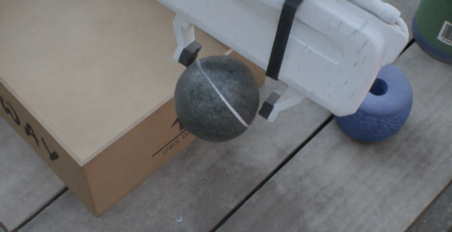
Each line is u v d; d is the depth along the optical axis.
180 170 0.787
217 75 0.555
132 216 0.756
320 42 0.515
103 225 0.749
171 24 0.891
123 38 0.877
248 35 0.536
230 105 0.552
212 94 0.551
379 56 0.500
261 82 0.843
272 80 0.855
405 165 0.799
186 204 0.765
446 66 0.874
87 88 0.836
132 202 0.764
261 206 0.767
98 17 0.893
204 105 0.553
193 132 0.574
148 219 0.755
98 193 0.714
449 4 0.805
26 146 0.797
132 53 0.865
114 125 0.810
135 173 0.746
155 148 0.740
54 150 0.699
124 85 0.840
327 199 0.774
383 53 0.509
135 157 0.720
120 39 0.876
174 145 0.774
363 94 0.518
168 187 0.775
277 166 0.796
